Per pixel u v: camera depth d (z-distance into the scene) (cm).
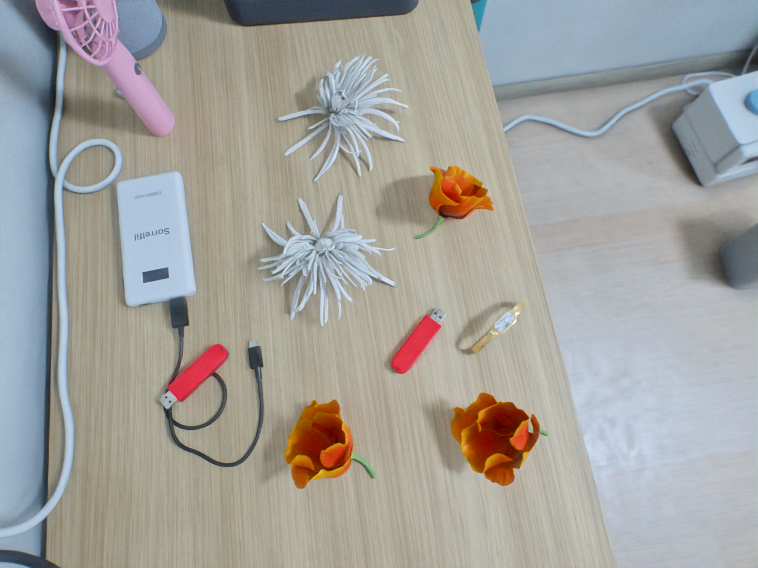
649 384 117.3
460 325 50.1
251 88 57.9
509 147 134.8
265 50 59.4
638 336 120.5
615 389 117.0
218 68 58.7
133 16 53.9
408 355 48.4
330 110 53.9
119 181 54.6
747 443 113.7
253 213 53.6
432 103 57.3
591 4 111.2
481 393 44.4
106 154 55.6
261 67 58.7
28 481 45.5
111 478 46.2
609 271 125.0
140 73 48.2
